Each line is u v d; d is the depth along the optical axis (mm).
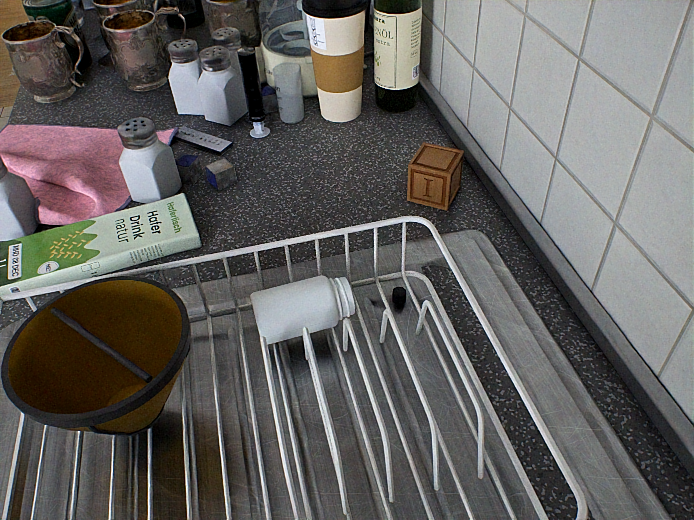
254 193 716
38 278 597
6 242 638
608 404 485
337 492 446
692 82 381
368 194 704
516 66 604
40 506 449
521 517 426
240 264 627
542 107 570
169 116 861
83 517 441
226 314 581
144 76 896
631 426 469
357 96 810
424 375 518
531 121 596
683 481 435
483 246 624
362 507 437
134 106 888
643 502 422
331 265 615
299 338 555
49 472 469
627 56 437
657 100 416
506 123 651
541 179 600
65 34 941
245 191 720
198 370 534
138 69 885
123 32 851
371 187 714
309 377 523
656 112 419
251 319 575
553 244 595
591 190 517
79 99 913
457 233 640
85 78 965
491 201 683
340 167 747
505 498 419
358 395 507
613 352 503
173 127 838
